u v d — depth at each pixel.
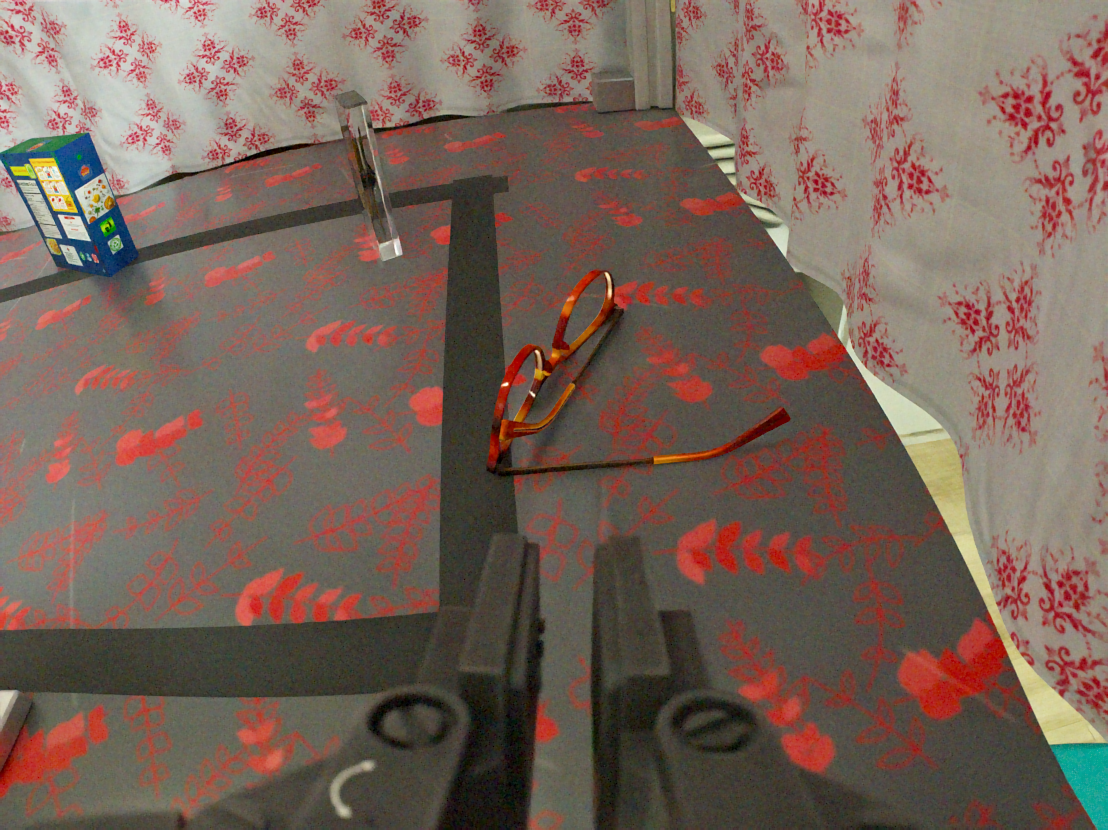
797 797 0.052
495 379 0.355
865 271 0.323
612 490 0.295
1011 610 0.217
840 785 0.059
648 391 0.339
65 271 0.546
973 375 0.269
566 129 0.624
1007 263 0.229
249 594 0.268
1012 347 0.231
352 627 0.254
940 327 0.280
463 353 0.374
